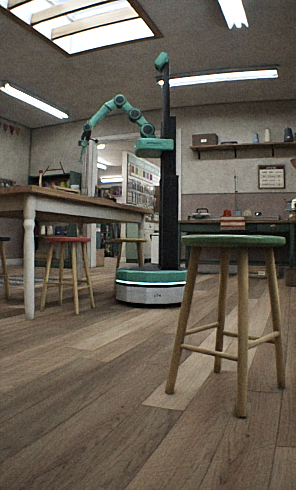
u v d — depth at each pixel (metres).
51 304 2.558
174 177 2.621
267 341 1.084
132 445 0.751
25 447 0.708
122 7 3.486
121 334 1.777
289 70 4.004
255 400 0.985
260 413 0.897
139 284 2.491
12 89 4.493
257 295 3.088
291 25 3.011
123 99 2.685
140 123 2.706
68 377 1.168
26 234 2.021
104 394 1.042
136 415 0.907
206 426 0.841
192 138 5.256
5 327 1.809
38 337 1.657
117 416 0.898
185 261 5.259
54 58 3.854
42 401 0.963
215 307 2.540
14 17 2.901
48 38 3.366
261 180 5.106
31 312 2.030
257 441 0.751
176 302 2.523
